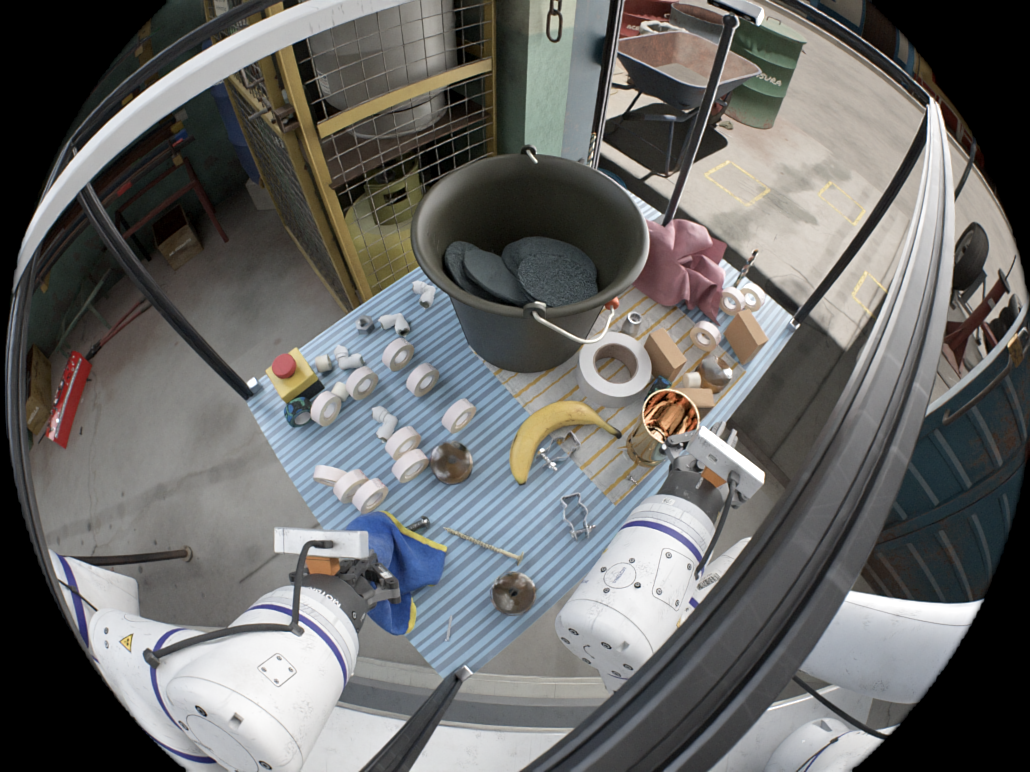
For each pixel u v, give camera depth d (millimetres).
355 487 636
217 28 277
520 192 699
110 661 170
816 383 1640
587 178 650
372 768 170
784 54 2011
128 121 127
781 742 500
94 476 1340
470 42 975
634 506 647
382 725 537
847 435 79
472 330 661
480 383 737
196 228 2014
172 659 190
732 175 2265
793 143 2550
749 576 70
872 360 101
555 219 734
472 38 989
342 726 529
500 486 659
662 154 2310
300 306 1755
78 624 266
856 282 1933
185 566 1233
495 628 562
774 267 1932
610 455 683
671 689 57
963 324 1620
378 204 1227
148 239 1871
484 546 609
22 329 103
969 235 1720
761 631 62
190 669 179
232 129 1513
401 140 1015
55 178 163
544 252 698
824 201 2243
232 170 2020
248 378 1593
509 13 836
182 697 156
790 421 1559
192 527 1304
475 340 693
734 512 1398
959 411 648
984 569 647
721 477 439
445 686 433
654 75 1777
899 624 205
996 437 594
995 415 586
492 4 785
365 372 685
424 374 682
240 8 277
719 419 715
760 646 63
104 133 123
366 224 1311
